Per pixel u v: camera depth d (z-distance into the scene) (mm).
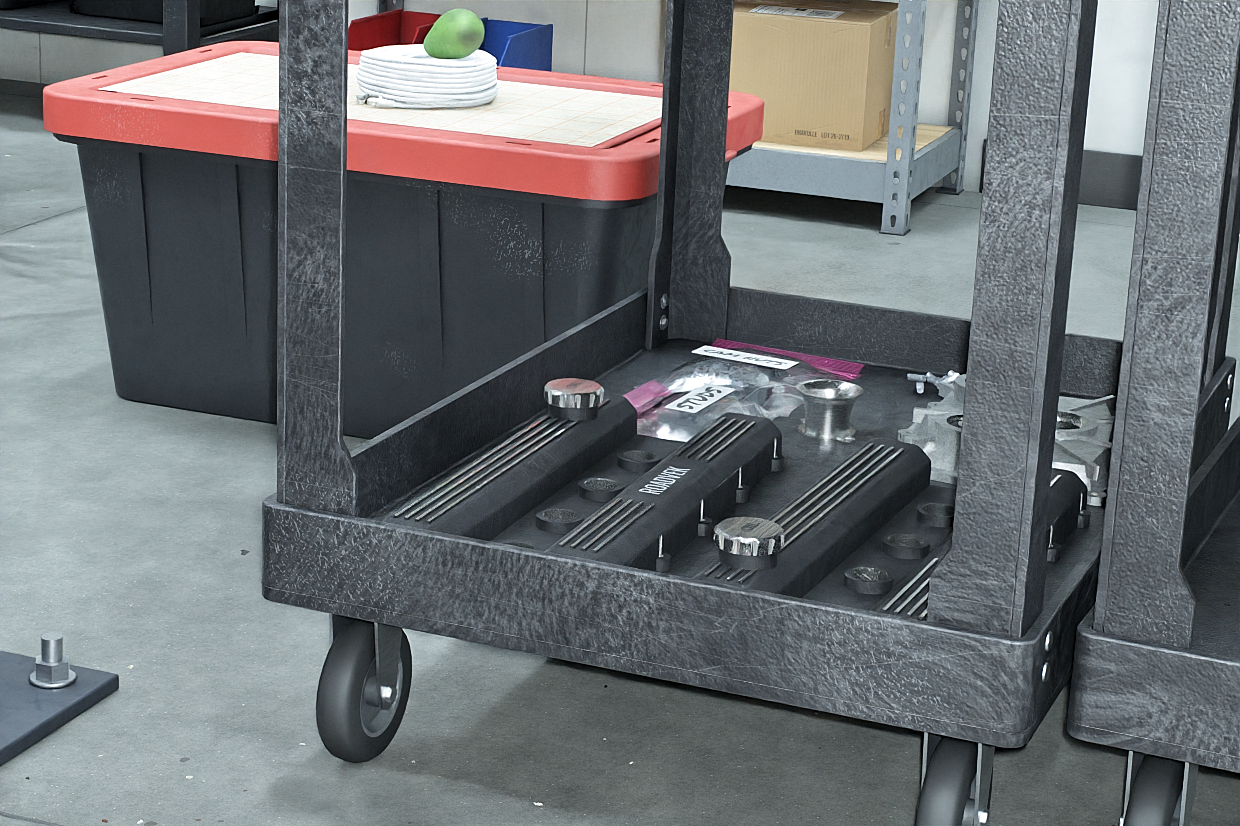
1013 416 1828
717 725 2292
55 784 2115
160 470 2915
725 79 2791
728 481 2312
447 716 2284
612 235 2870
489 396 2462
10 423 3060
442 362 2986
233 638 2439
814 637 1919
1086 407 2583
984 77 4619
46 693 2254
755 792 2161
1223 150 1764
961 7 4589
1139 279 1811
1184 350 1810
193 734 2223
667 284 2855
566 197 2825
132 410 3134
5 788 2104
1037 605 1912
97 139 3021
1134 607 1873
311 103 1981
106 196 3074
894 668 1900
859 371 2792
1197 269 1792
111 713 2258
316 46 1967
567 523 2216
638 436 2503
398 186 2925
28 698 2242
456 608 2033
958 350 2777
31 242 3958
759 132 3197
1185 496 1837
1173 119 1772
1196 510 2246
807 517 2170
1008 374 1822
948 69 4639
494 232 2901
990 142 1784
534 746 2230
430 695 2328
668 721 2296
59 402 3152
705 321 2873
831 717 2321
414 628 2053
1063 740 2296
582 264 2877
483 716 2288
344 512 2065
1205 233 1783
